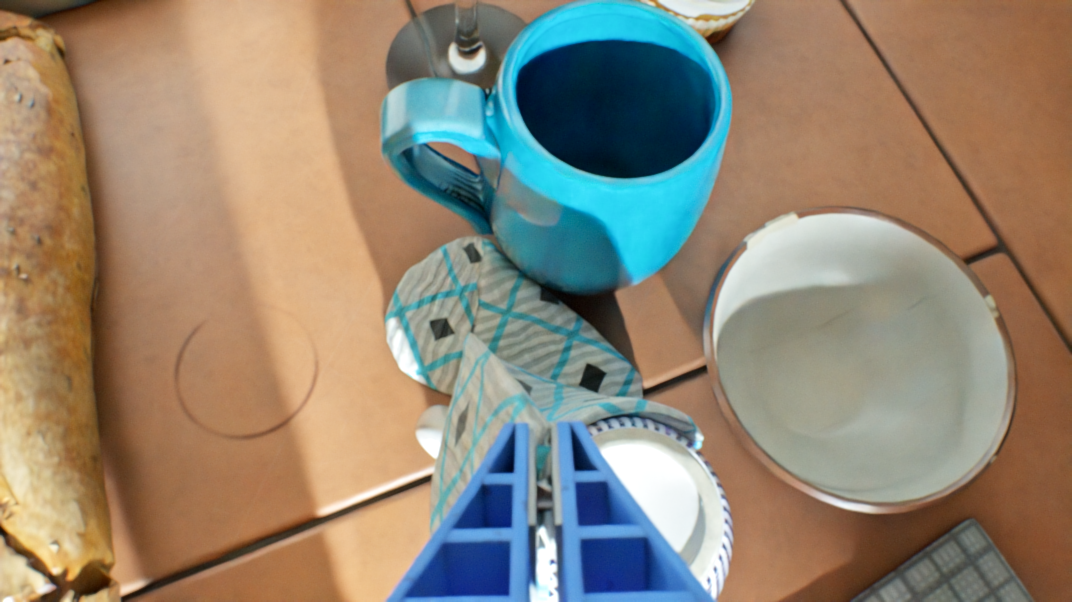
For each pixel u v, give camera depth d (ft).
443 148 1.273
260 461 1.082
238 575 1.028
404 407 1.120
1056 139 1.354
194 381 1.115
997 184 1.313
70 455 0.970
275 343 1.142
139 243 1.184
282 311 1.160
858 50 1.395
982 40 1.421
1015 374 1.000
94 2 1.335
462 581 0.368
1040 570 1.092
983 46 1.416
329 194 1.232
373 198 1.234
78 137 1.187
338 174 1.245
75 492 0.956
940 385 1.093
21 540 0.898
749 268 1.085
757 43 1.386
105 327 1.135
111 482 1.060
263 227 1.206
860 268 1.138
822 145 1.319
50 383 0.984
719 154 0.911
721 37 1.377
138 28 1.321
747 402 1.104
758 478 1.115
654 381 1.159
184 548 1.036
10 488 0.909
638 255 0.985
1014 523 1.113
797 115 1.337
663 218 0.924
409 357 1.129
